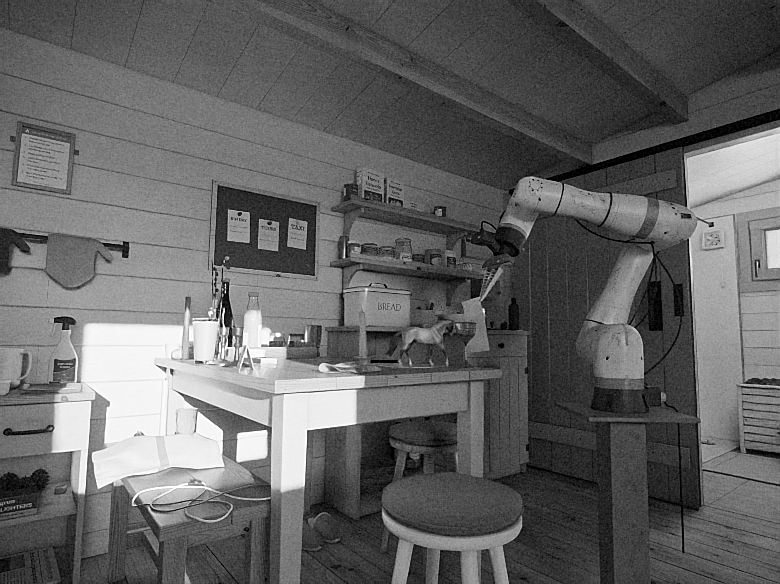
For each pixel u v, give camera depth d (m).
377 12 1.765
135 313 1.880
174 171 2.011
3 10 1.600
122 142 1.891
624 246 1.559
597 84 2.317
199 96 2.099
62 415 1.393
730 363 3.871
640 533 1.269
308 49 1.917
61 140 1.753
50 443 1.370
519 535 1.973
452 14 1.806
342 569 1.665
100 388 1.786
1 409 1.305
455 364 2.667
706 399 3.991
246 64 1.966
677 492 2.350
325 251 2.460
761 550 1.840
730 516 2.201
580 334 1.547
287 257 2.310
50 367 1.609
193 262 2.036
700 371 4.042
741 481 2.758
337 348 2.342
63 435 1.391
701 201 4.046
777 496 2.489
